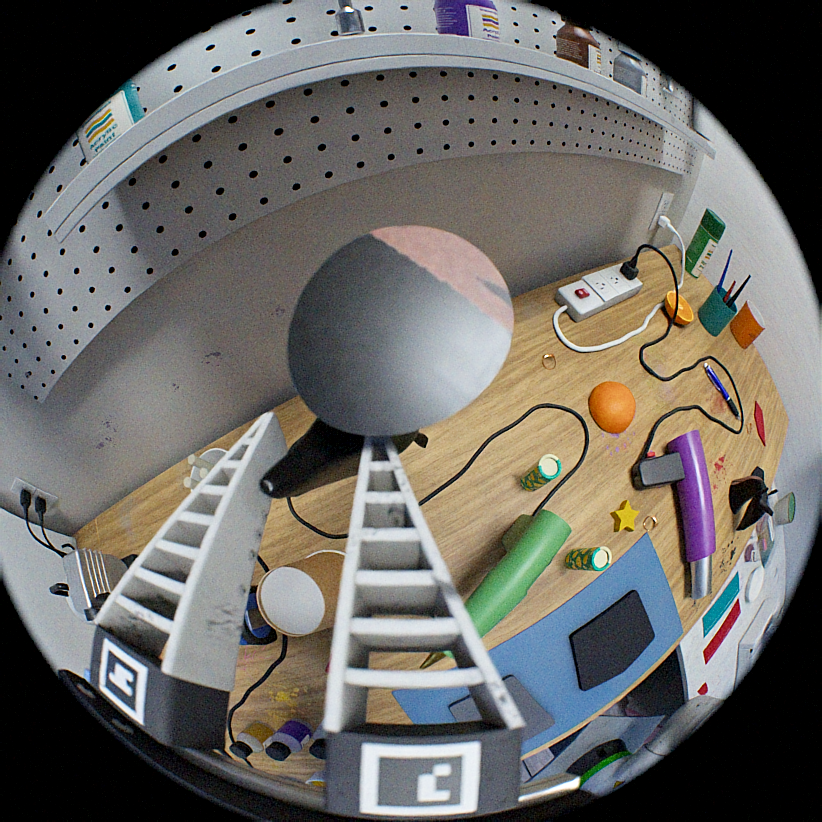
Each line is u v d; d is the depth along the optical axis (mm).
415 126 168
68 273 109
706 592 205
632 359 394
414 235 79
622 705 678
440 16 50
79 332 152
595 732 271
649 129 178
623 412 331
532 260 414
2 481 135
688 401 356
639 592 265
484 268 77
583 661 235
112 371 226
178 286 212
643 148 217
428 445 371
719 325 367
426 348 76
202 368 305
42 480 224
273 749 157
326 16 50
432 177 240
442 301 77
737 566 326
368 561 72
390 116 154
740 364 369
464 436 372
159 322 227
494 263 388
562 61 60
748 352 378
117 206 105
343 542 334
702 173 278
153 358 252
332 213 236
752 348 381
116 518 357
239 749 149
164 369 272
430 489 351
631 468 332
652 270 474
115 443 299
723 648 232
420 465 363
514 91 146
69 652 131
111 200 98
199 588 54
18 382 113
